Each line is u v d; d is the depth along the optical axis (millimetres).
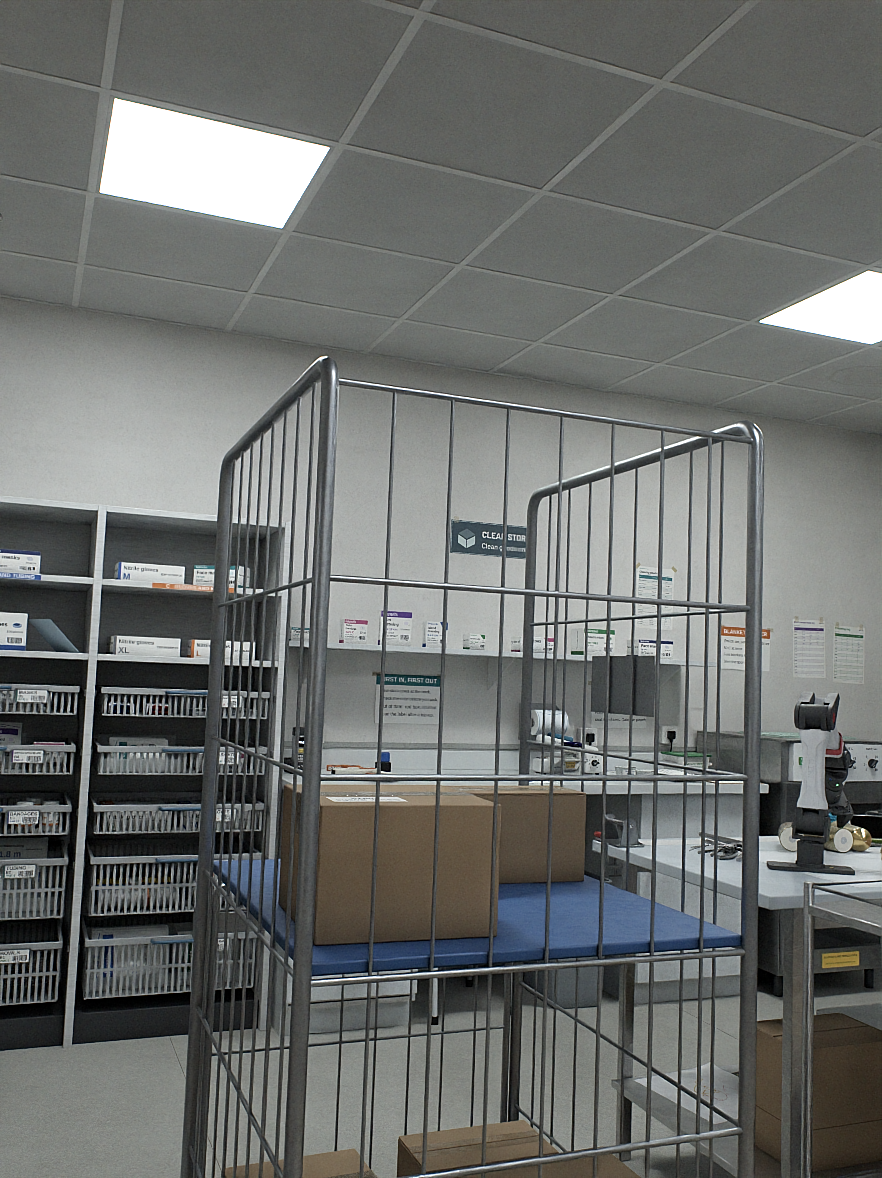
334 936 1417
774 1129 2405
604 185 2918
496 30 2240
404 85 2462
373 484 4505
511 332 4185
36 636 3947
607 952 1484
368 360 4532
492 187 2956
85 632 3906
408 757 4457
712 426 5181
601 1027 3929
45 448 4021
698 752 4977
